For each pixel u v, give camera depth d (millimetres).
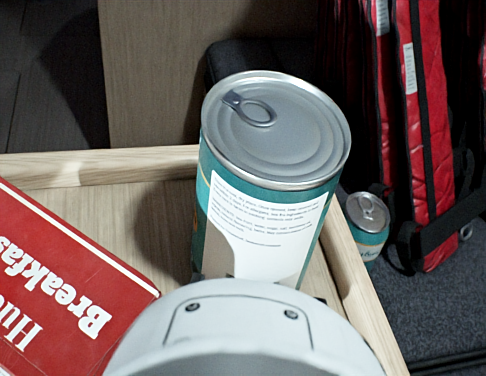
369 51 656
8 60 1611
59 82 1574
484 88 696
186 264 317
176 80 1106
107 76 1056
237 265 261
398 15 568
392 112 641
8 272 207
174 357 65
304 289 319
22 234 221
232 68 954
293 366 62
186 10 995
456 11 751
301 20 1076
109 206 340
